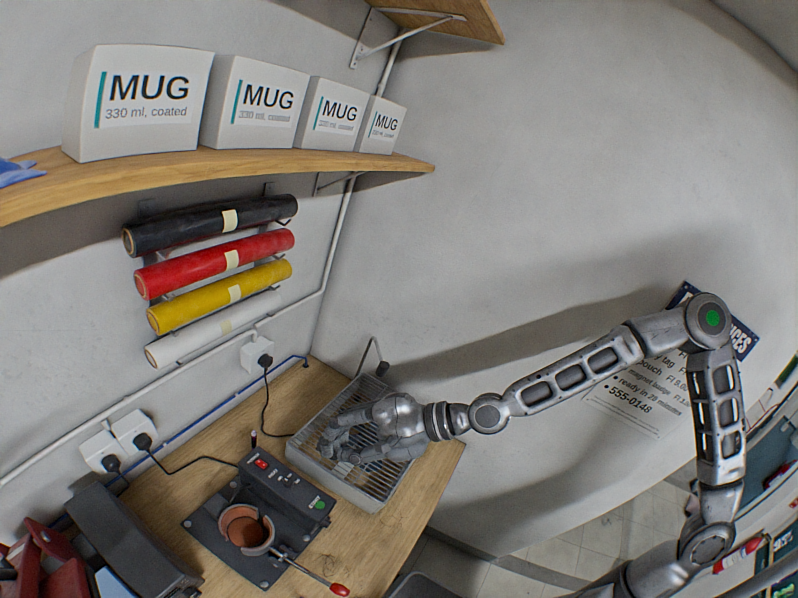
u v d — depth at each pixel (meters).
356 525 0.678
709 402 0.362
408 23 0.497
